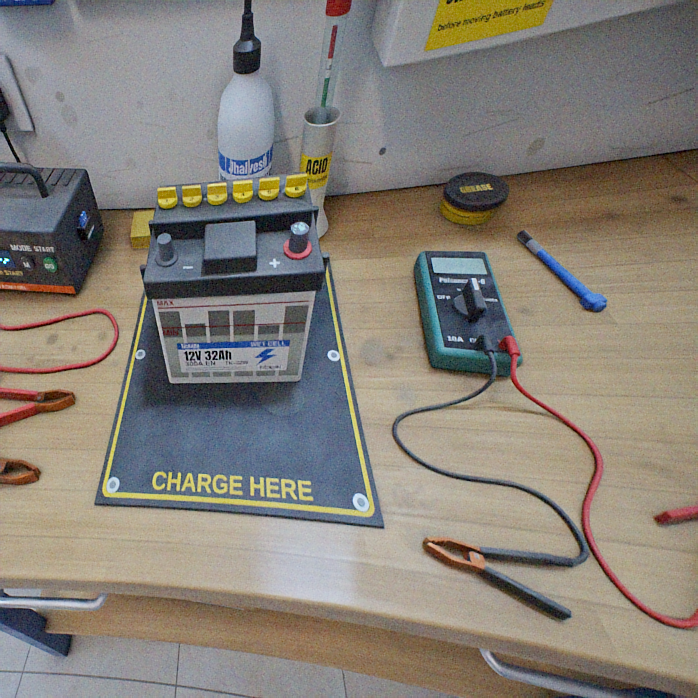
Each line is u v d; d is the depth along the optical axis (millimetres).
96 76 601
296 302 382
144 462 429
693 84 572
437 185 664
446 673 855
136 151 666
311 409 444
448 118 599
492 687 842
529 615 329
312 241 376
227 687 1019
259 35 549
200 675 1037
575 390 433
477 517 370
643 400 421
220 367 457
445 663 863
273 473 405
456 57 553
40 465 447
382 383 459
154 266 382
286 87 584
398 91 580
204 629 928
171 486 409
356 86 578
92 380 510
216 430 441
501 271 538
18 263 581
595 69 561
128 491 412
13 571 386
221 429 441
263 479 403
